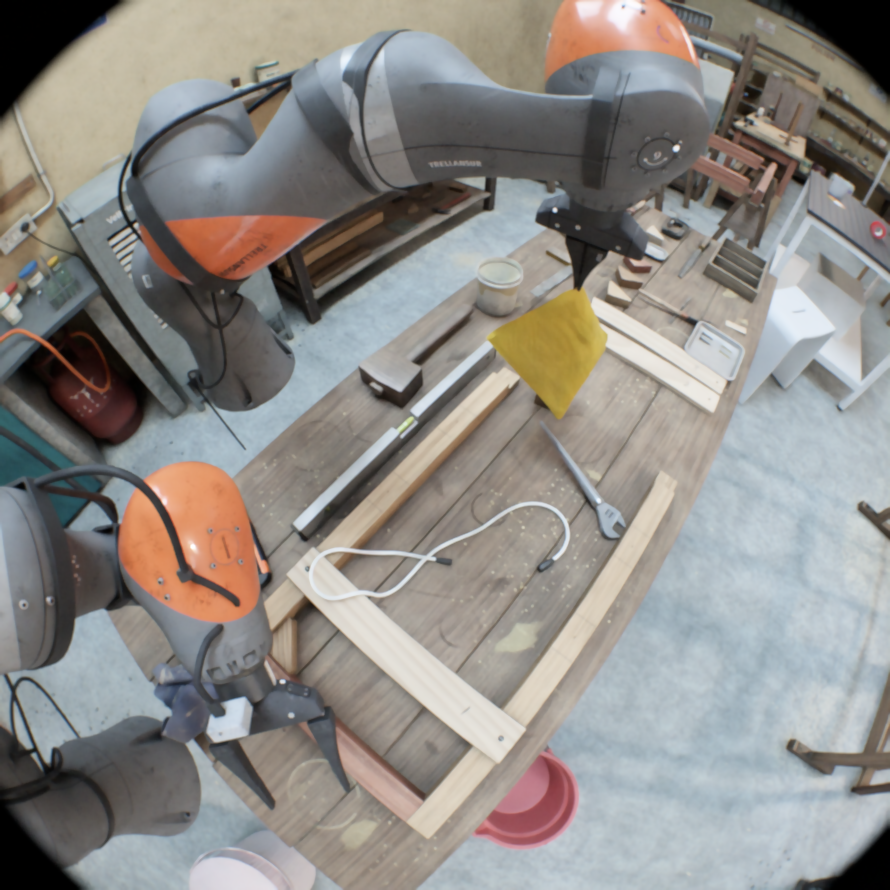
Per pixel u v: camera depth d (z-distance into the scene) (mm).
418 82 214
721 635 1331
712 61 3607
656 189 2282
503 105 215
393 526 763
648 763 1123
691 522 1558
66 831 216
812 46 2294
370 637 610
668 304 1057
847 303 1662
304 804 520
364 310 2117
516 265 980
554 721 598
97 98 880
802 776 1012
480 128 233
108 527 319
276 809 511
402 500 770
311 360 1943
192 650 301
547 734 588
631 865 937
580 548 745
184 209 269
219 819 988
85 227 891
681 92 183
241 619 328
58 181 992
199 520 306
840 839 796
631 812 1040
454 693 571
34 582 172
